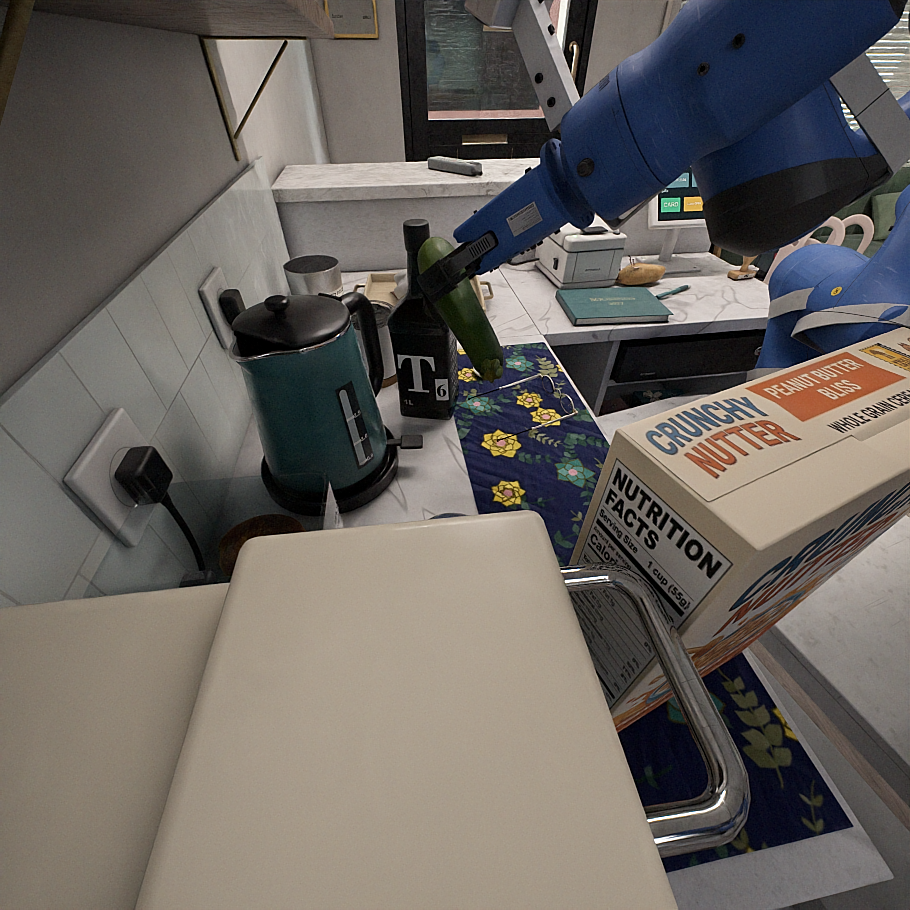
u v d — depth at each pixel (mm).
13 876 126
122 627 181
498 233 363
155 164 475
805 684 570
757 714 360
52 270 312
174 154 523
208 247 569
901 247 489
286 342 394
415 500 535
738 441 158
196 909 101
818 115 293
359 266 1104
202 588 197
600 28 2156
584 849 108
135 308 391
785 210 312
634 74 273
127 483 327
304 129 1565
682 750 340
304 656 144
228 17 365
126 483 327
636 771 331
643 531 168
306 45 1885
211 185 628
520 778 119
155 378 411
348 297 494
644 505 162
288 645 146
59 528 281
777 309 629
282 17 364
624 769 122
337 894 103
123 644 176
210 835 110
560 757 123
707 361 996
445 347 564
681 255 1207
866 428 164
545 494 541
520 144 2450
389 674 139
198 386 497
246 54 896
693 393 997
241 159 784
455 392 657
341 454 479
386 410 673
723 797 120
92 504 305
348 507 515
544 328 878
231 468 565
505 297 993
